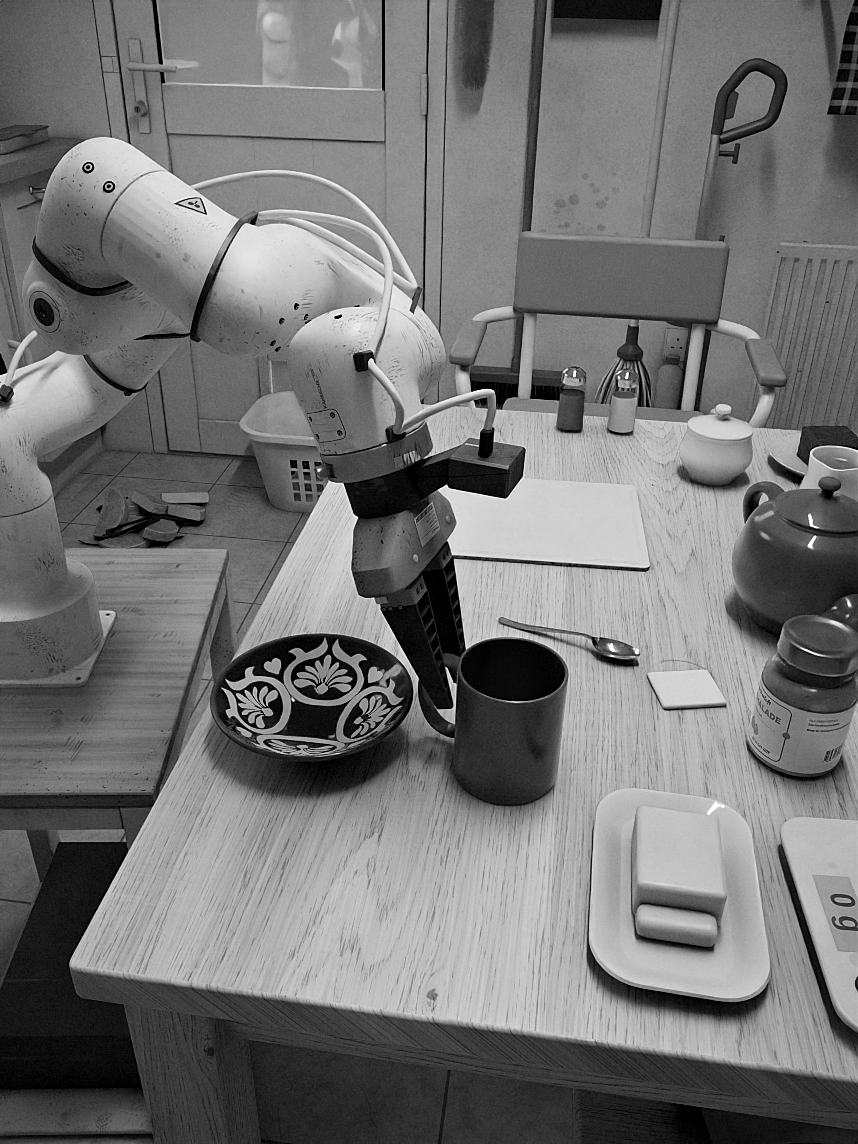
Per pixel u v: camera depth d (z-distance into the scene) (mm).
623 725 807
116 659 990
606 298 1610
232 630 1222
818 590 857
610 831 691
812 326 2521
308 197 2620
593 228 2543
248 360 2881
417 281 2681
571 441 1315
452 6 2336
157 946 613
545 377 2662
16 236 2377
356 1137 1253
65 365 915
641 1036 566
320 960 607
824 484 872
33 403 873
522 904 647
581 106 2404
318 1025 591
